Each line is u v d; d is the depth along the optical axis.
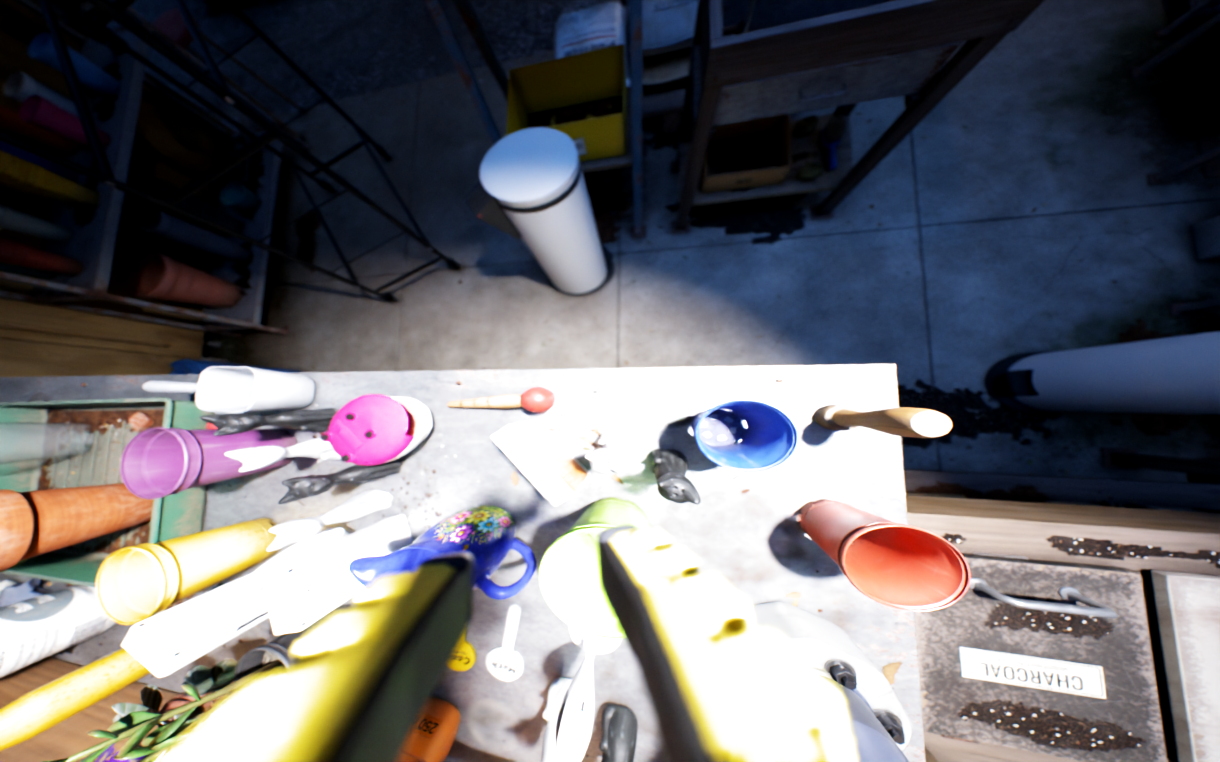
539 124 1.012
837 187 0.978
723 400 0.303
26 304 1.090
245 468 0.277
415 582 0.053
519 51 1.441
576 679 0.241
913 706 0.251
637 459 0.314
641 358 1.183
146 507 0.409
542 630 0.316
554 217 0.744
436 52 1.546
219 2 1.909
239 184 1.431
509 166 0.678
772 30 0.563
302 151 0.731
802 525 0.270
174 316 1.435
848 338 1.047
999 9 0.523
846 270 1.069
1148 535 0.319
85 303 1.205
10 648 0.351
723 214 1.172
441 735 0.294
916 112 0.711
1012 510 0.374
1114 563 0.322
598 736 0.296
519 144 0.679
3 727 0.290
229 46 1.881
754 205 1.151
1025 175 0.990
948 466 0.957
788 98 0.707
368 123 1.586
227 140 1.485
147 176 1.219
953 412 0.966
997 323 0.967
